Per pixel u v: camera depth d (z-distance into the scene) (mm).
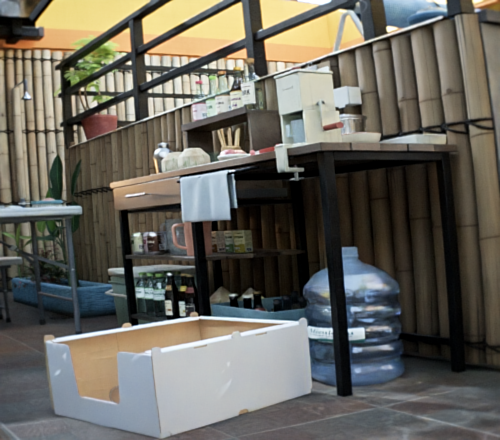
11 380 2386
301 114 2164
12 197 6266
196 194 2423
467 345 2207
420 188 2370
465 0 2151
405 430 1606
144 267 3636
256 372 1887
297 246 2836
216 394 1781
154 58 6908
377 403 1871
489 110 2127
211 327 2275
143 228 4245
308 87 2069
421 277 2379
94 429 1748
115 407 1744
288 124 2157
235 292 3407
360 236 2629
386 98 2459
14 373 2510
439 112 2283
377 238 2546
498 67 2153
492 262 2128
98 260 4913
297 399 1971
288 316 2297
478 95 2127
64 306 4217
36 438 1677
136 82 4192
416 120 2368
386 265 2528
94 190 4886
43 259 3459
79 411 1839
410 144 2087
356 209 2635
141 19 4215
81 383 1979
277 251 2783
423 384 2051
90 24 6665
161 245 3022
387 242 2525
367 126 2547
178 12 7089
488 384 1987
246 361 1864
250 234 2853
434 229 2316
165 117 3911
